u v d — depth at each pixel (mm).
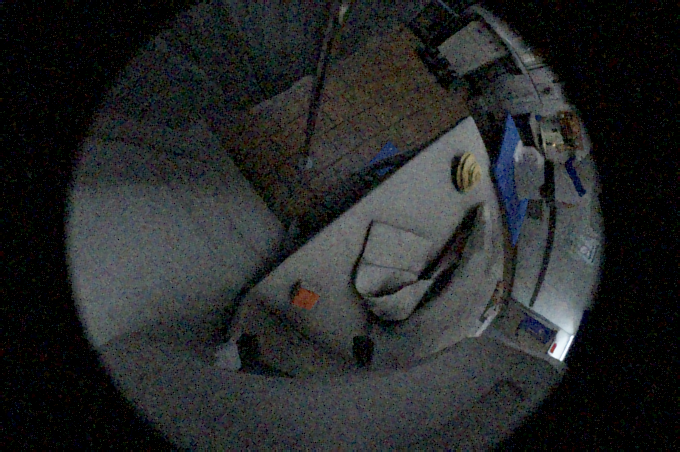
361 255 221
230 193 487
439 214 237
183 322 108
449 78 891
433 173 218
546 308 1153
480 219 218
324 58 133
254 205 663
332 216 220
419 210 226
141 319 60
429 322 172
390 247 221
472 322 268
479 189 251
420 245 228
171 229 167
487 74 712
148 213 129
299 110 872
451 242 258
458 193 238
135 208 105
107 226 53
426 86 974
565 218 618
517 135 242
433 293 217
